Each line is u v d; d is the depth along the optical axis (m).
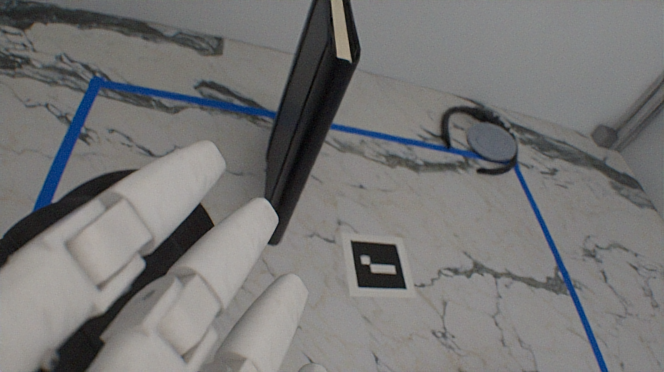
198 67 0.559
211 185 0.089
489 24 0.651
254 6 0.593
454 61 0.702
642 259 0.634
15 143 0.381
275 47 0.650
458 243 0.509
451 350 0.405
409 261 0.463
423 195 0.545
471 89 0.753
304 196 0.473
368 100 0.647
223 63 0.584
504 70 0.725
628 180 0.804
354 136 0.576
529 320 0.465
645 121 0.806
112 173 0.380
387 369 0.369
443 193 0.562
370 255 0.450
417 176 0.566
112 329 0.066
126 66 0.511
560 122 0.840
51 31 0.505
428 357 0.391
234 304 0.361
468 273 0.481
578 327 0.483
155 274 0.240
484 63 0.710
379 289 0.425
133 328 0.062
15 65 0.445
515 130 0.756
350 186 0.509
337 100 0.285
